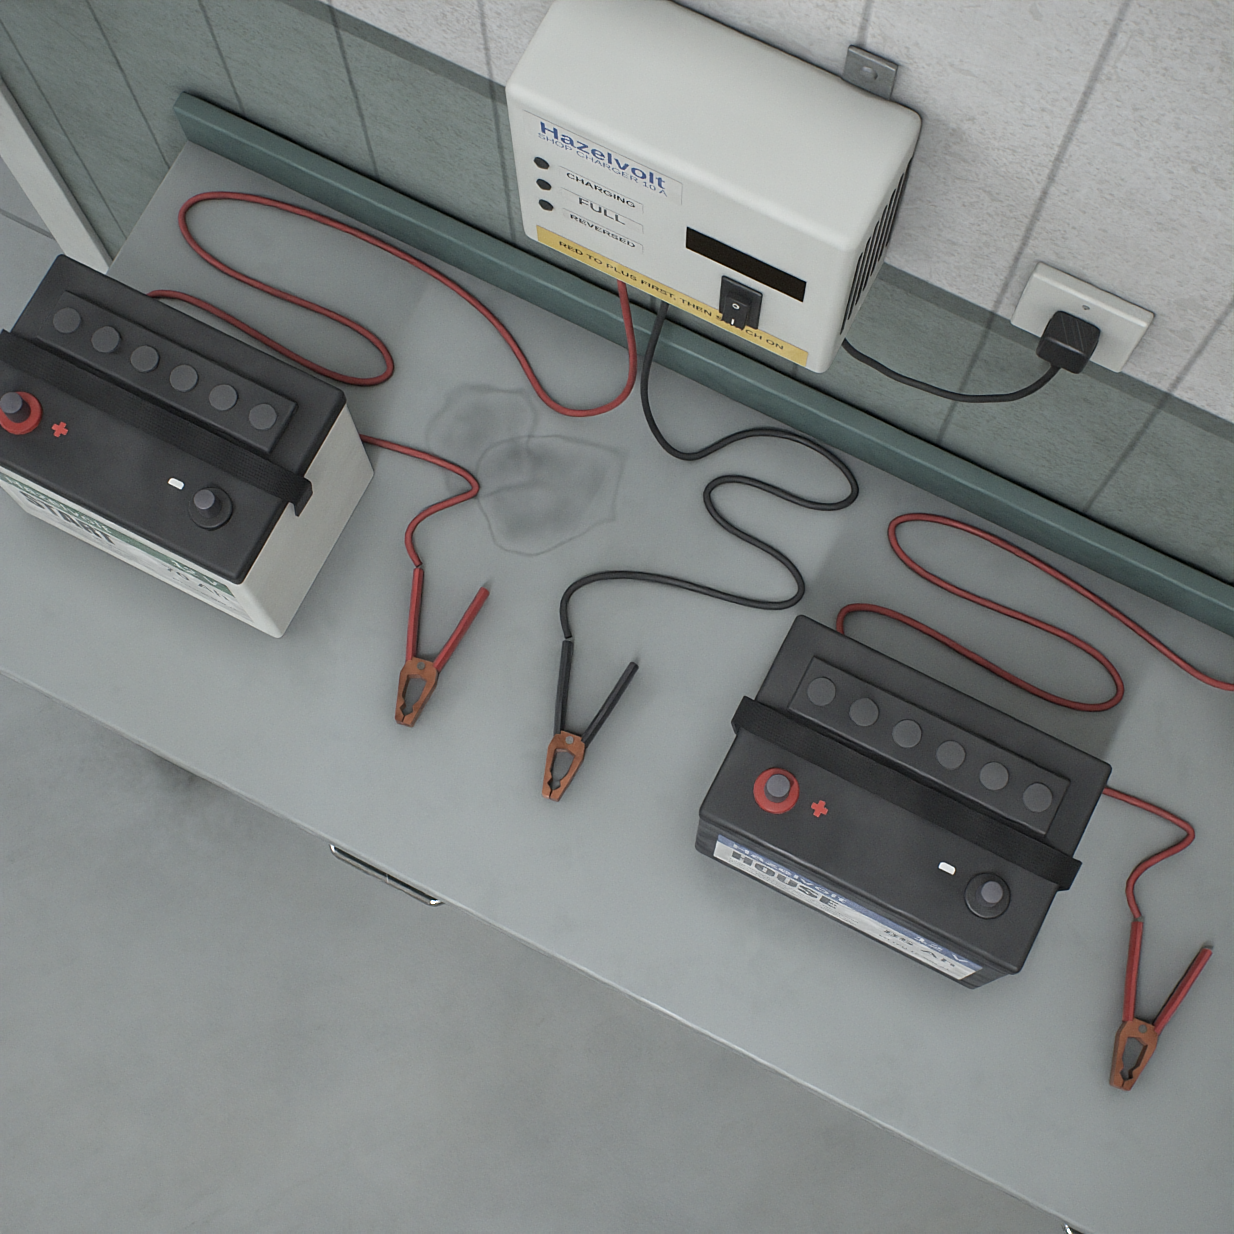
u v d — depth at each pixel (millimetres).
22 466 1528
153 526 1516
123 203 2166
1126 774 1667
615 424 1744
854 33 1174
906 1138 1598
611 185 1267
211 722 1681
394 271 1780
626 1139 2294
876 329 1535
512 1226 2271
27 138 2081
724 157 1203
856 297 1335
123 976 2342
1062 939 1633
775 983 1626
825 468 1733
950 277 1397
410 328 1767
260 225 1792
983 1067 1609
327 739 1677
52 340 1543
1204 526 1576
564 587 1708
